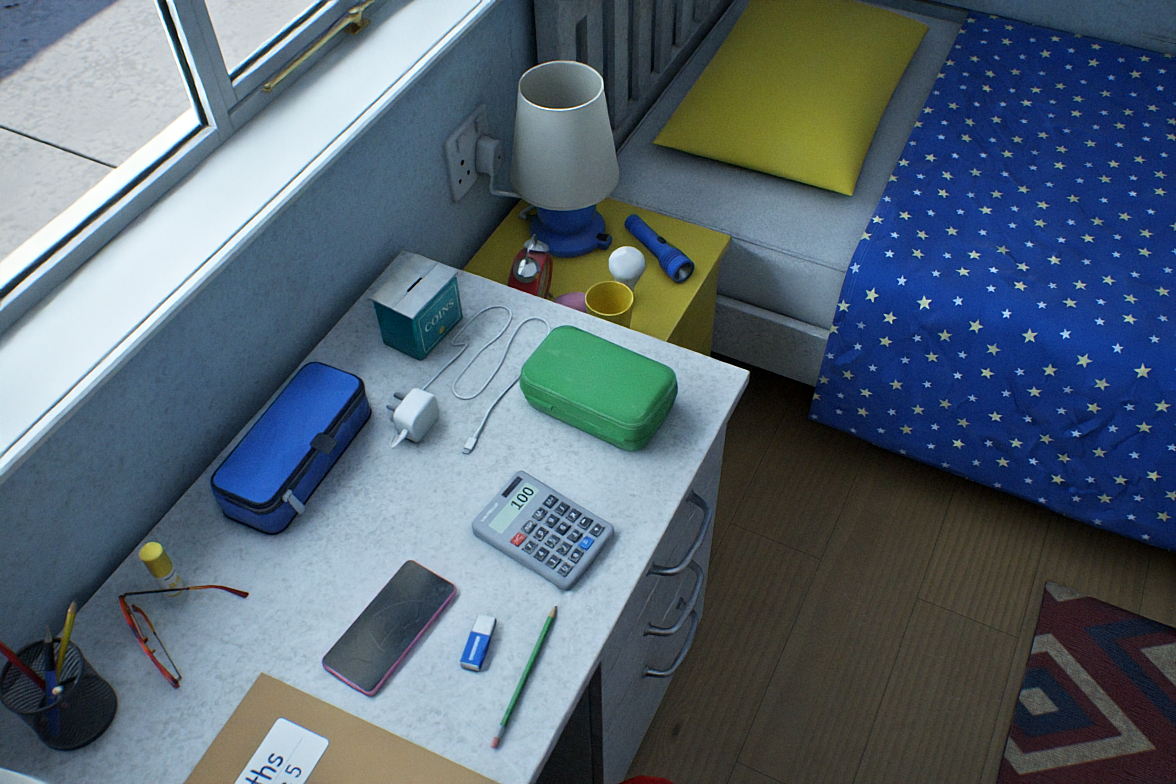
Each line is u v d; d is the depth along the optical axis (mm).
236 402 1385
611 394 1329
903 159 1987
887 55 2113
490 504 1280
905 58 2171
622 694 1498
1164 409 1712
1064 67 2191
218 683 1159
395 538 1274
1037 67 2196
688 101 2046
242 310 1332
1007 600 2009
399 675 1161
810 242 1908
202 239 1262
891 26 2176
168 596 1209
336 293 1512
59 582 1200
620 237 1849
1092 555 2069
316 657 1176
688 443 1359
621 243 1839
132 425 1221
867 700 1887
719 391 1413
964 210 1914
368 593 1227
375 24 1558
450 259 1791
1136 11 2258
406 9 1584
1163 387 1689
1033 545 2085
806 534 2110
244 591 1231
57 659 1085
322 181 1392
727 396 1408
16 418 1090
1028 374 1785
